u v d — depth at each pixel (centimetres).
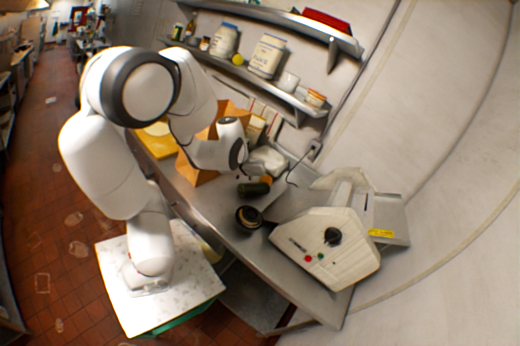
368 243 52.4
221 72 133.2
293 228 66.4
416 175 84.9
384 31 67.2
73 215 109.5
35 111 146.7
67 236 94.9
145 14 160.2
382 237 53.1
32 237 70.8
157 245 32.5
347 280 60.8
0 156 72.4
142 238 31.7
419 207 75.2
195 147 53.4
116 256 54.0
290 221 66.1
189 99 29.3
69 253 87.7
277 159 116.0
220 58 107.9
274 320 108.1
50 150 131.5
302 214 64.1
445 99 62.2
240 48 116.9
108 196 22.4
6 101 75.1
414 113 75.6
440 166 73.5
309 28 71.6
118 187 23.2
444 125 67.1
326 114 101.0
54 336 37.8
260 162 71.1
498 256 17.9
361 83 86.5
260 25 102.4
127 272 46.9
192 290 59.0
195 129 36.5
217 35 99.7
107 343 61.1
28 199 84.7
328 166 114.9
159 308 48.6
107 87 13.7
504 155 27.2
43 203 95.0
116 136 21.7
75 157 16.4
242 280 124.6
